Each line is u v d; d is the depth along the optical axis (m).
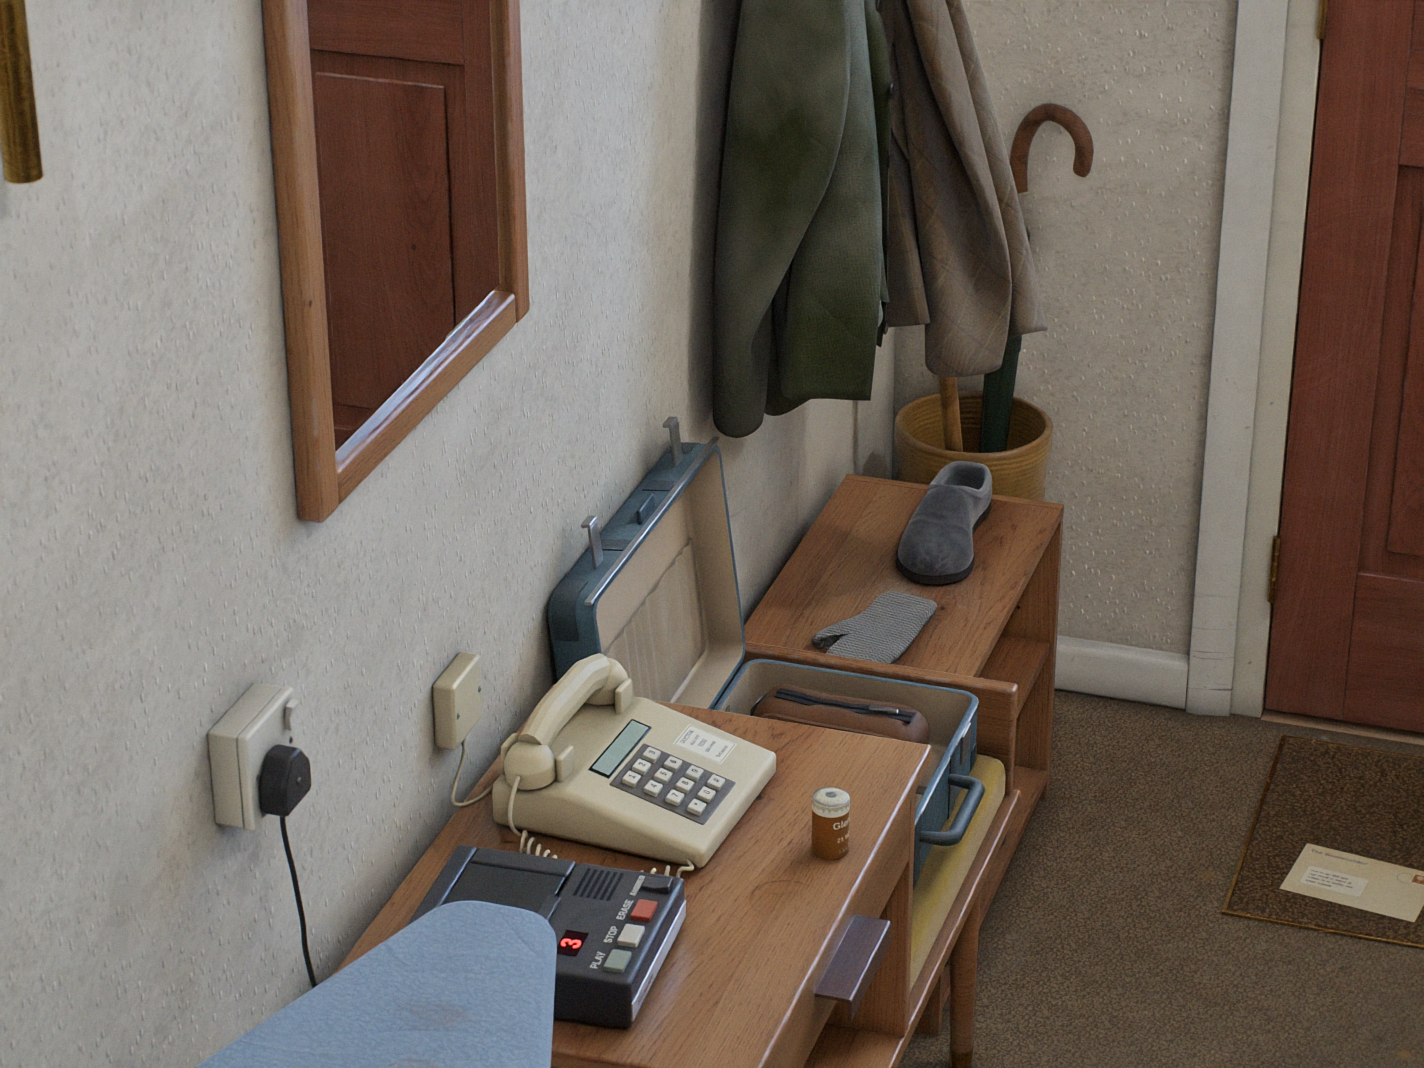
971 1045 3.763
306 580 2.621
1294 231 4.172
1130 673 4.524
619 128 3.201
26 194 2.098
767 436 3.880
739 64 3.418
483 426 2.957
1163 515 4.415
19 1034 2.257
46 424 2.168
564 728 3.008
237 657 2.515
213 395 2.407
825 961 2.789
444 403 2.856
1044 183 4.254
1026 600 4.188
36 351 2.141
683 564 3.522
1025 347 4.368
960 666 3.748
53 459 2.184
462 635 2.983
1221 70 4.109
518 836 2.910
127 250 2.243
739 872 2.887
